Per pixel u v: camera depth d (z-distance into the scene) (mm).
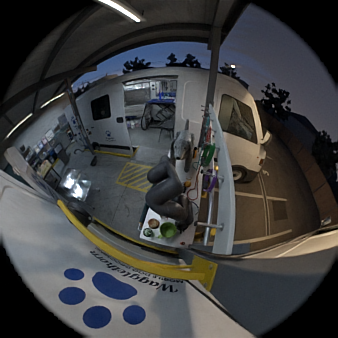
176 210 453
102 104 1625
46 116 1190
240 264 89
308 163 2580
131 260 170
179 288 244
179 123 1785
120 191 1884
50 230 152
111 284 144
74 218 204
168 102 2421
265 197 2331
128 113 2900
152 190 437
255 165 1959
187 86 1245
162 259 798
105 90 1266
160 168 493
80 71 696
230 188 281
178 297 168
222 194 336
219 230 263
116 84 1190
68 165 2279
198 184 1109
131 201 1776
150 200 425
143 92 2631
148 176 508
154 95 2770
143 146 2713
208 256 245
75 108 1244
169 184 417
